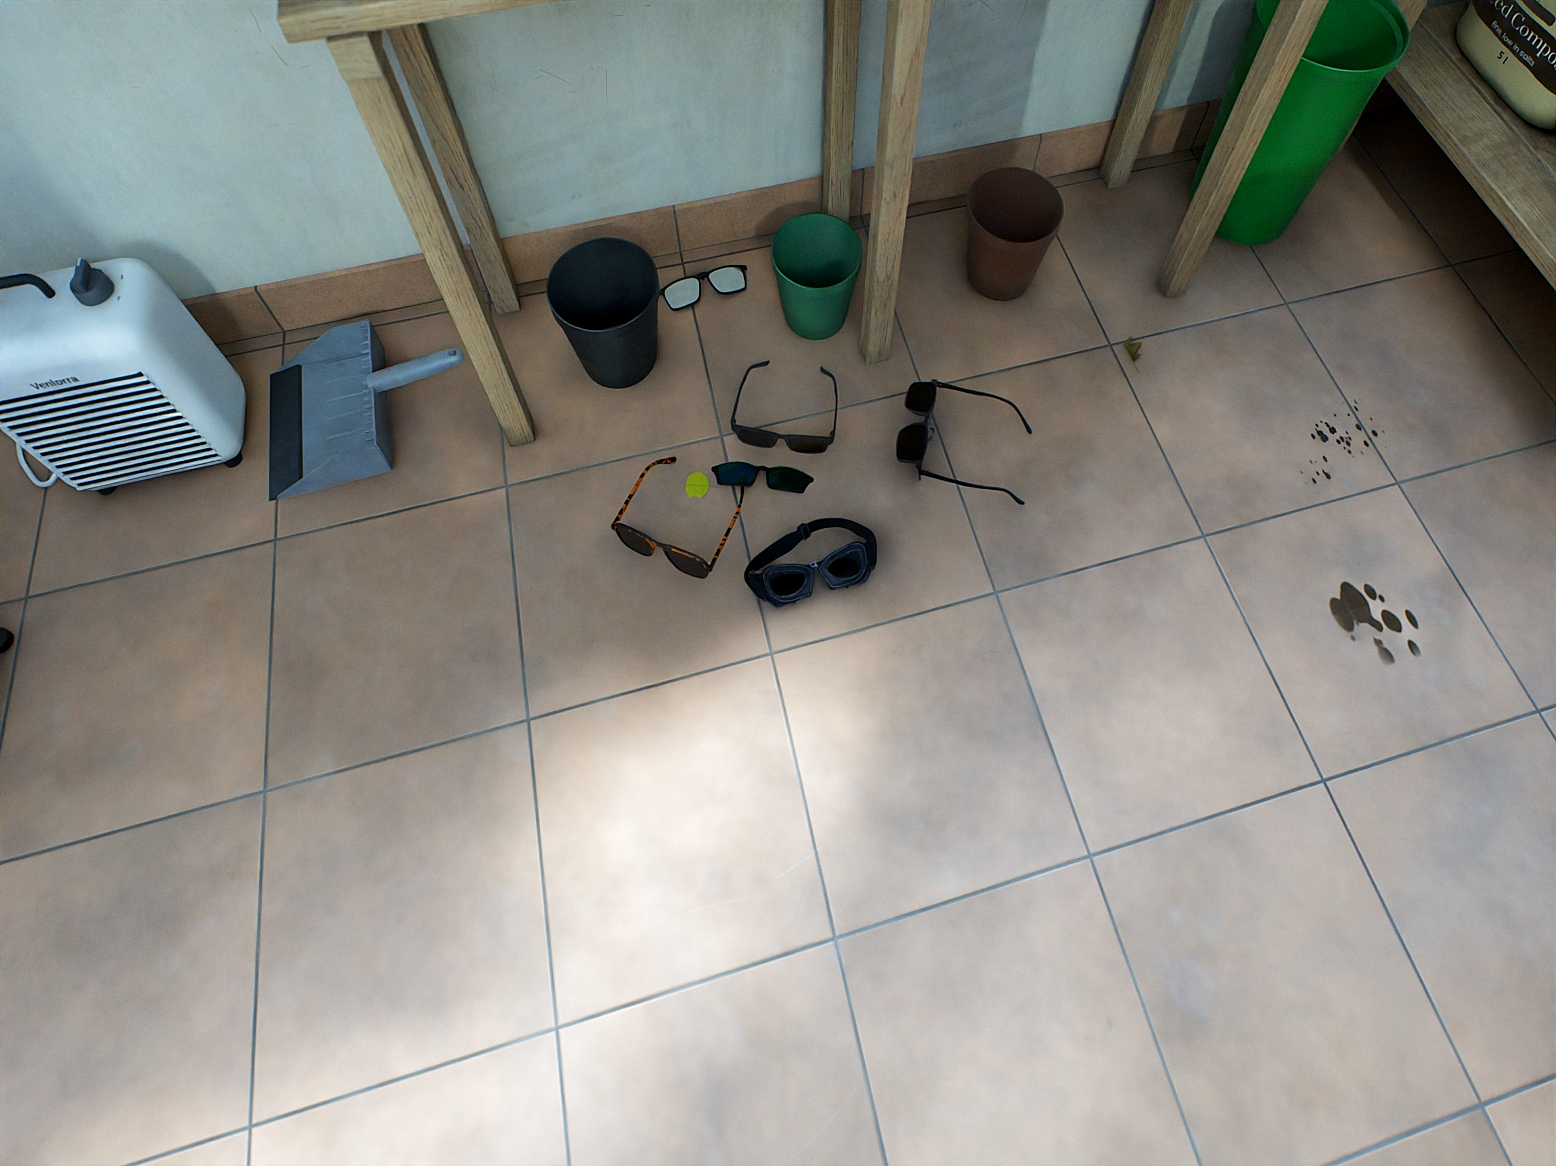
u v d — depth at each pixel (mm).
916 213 1295
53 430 948
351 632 988
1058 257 1260
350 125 991
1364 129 1393
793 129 1153
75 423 950
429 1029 813
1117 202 1312
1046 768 929
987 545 1048
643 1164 769
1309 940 857
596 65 1013
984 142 1256
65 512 1051
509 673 968
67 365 893
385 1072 797
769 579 1010
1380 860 892
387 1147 772
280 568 1022
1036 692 967
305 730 937
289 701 951
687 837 893
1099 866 886
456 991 827
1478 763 938
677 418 1125
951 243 1269
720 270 1224
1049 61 1177
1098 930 859
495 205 1122
